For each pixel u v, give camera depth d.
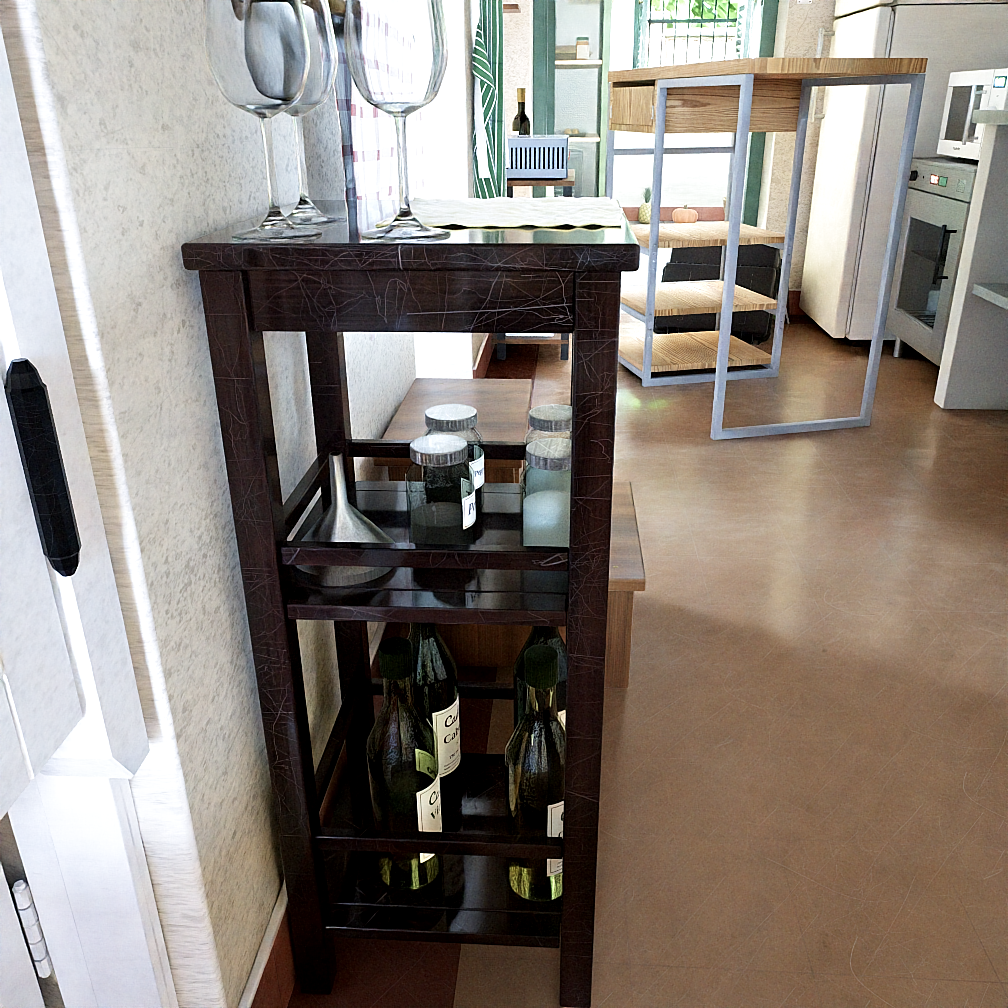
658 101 2.744
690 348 3.314
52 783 0.694
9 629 0.508
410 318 0.698
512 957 1.039
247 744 0.875
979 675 1.538
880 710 1.452
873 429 2.683
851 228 3.366
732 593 1.800
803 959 1.033
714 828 1.220
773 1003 0.984
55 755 0.614
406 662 0.897
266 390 0.744
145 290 0.646
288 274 0.690
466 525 0.869
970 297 2.710
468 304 0.691
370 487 1.043
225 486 0.806
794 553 1.956
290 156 0.975
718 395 2.551
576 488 0.735
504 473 1.369
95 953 0.767
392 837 0.914
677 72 2.596
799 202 3.927
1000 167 2.562
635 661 1.584
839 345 3.596
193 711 0.745
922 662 1.575
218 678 0.798
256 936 0.912
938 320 2.923
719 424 2.588
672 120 2.792
